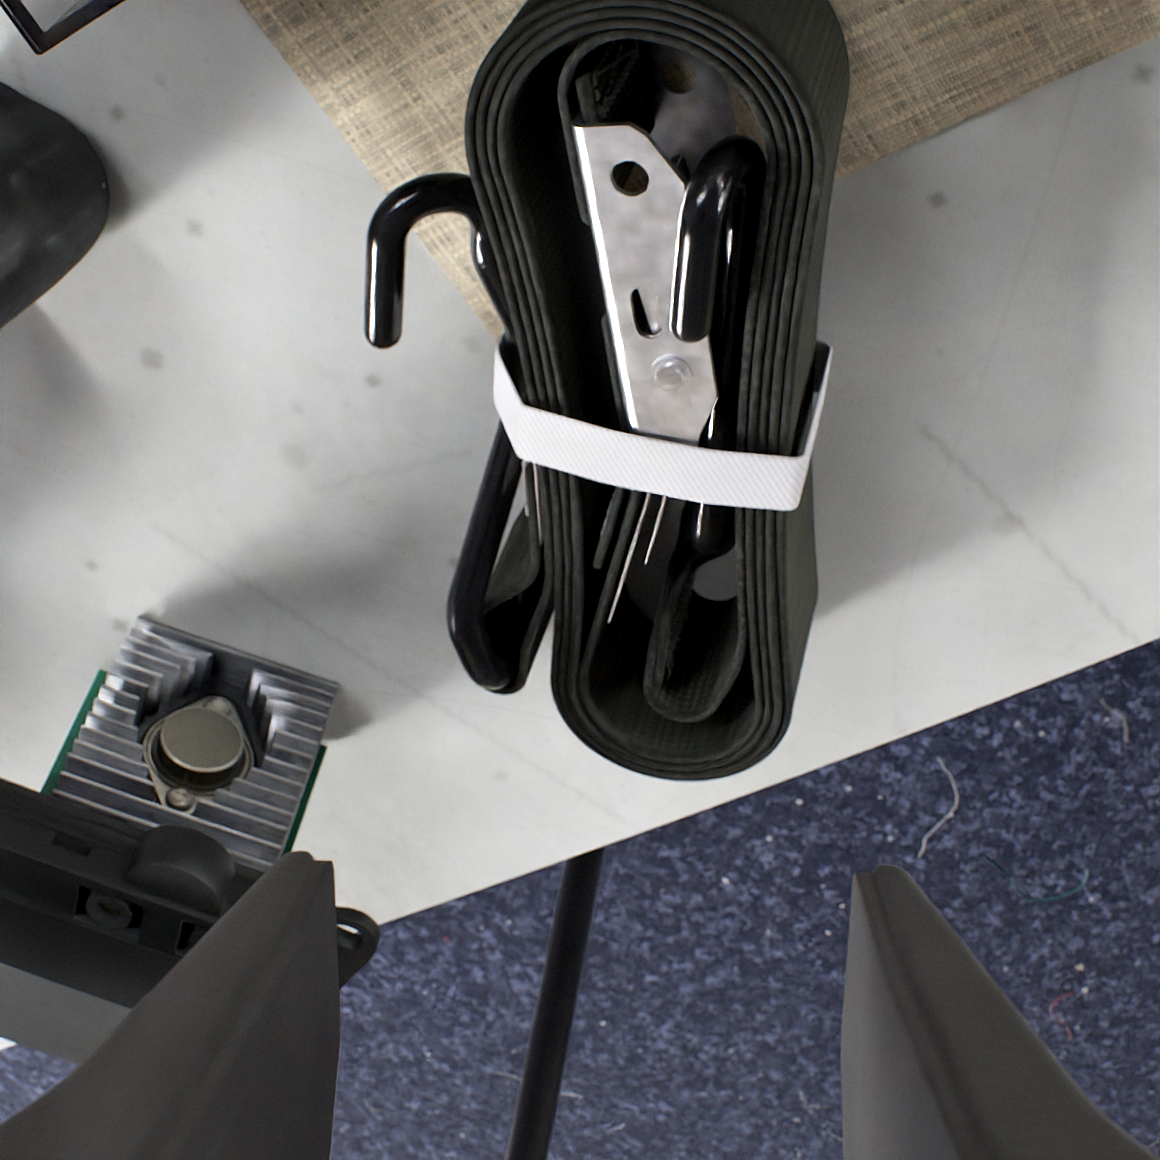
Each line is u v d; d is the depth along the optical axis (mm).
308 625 419
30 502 407
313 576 409
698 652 378
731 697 381
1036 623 388
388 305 318
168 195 348
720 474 317
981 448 361
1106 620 385
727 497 321
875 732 416
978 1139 69
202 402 381
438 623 413
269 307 363
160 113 337
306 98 331
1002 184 323
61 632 433
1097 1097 1784
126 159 344
